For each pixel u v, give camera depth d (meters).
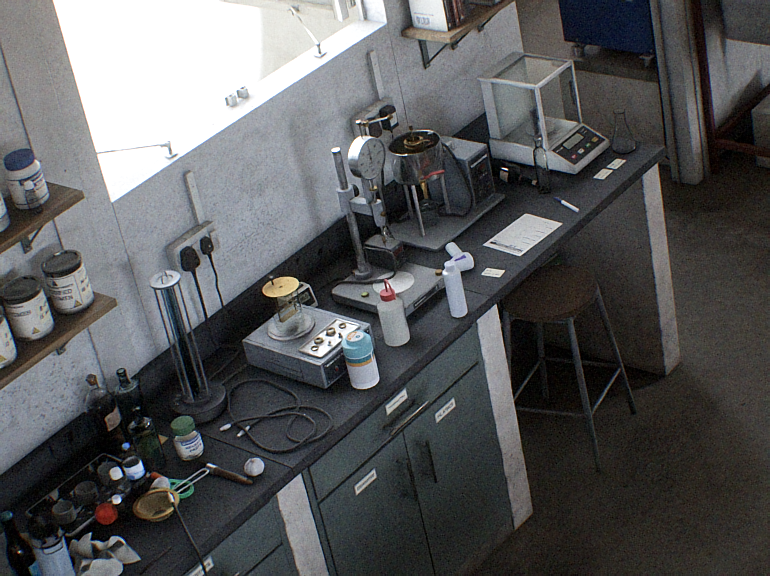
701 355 5.939
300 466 4.382
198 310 4.876
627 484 5.404
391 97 5.285
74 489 4.446
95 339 4.575
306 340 4.700
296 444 4.443
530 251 5.069
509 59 5.513
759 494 5.227
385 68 5.298
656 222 5.600
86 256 4.490
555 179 5.428
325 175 5.184
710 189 6.939
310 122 5.082
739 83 7.117
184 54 6.641
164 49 6.709
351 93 5.198
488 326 4.963
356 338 4.552
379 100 5.286
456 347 4.854
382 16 5.259
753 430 5.512
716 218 6.729
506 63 5.490
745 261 6.413
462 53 5.586
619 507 5.313
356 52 5.177
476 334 4.924
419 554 4.924
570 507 5.362
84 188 4.446
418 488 4.852
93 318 4.298
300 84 5.013
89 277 4.514
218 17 6.389
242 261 4.977
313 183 5.149
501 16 5.711
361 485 4.638
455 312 4.815
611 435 5.645
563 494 5.426
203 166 4.773
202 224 4.786
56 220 4.383
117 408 4.527
